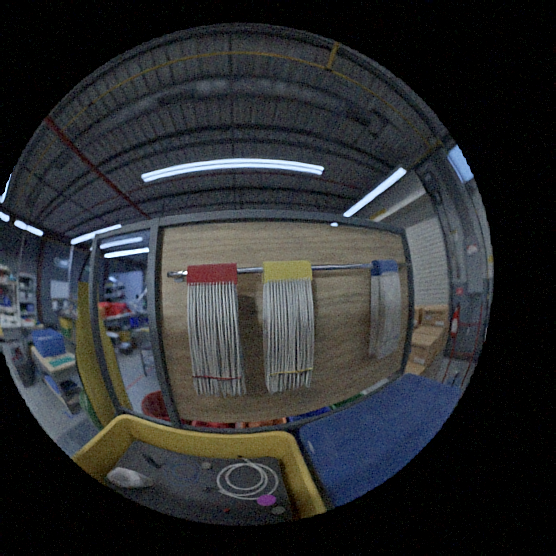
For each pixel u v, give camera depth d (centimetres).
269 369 41.8
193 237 61.0
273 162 150.9
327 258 61.1
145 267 865.2
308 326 45.1
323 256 61.2
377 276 53.2
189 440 40.8
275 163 156.8
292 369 42.6
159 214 363.1
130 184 219.8
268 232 61.8
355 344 56.7
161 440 39.4
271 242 61.3
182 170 154.5
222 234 61.3
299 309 46.2
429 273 122.7
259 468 28.4
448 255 75.6
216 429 48.8
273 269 46.5
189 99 71.5
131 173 188.9
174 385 53.3
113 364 63.3
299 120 122.8
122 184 211.1
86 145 70.2
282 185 281.1
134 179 210.2
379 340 45.0
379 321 50.1
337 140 141.3
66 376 61.2
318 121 117.8
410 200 123.0
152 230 57.0
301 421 49.5
